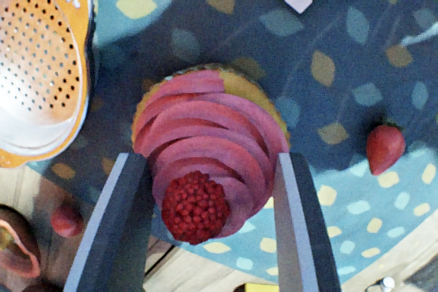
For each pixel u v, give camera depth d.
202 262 0.207
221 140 0.085
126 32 0.120
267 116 0.100
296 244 0.060
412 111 0.134
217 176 0.083
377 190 0.165
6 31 0.116
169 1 0.112
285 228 0.074
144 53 0.125
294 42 0.120
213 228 0.072
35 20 0.112
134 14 0.115
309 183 0.075
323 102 0.135
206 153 0.084
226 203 0.079
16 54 0.123
